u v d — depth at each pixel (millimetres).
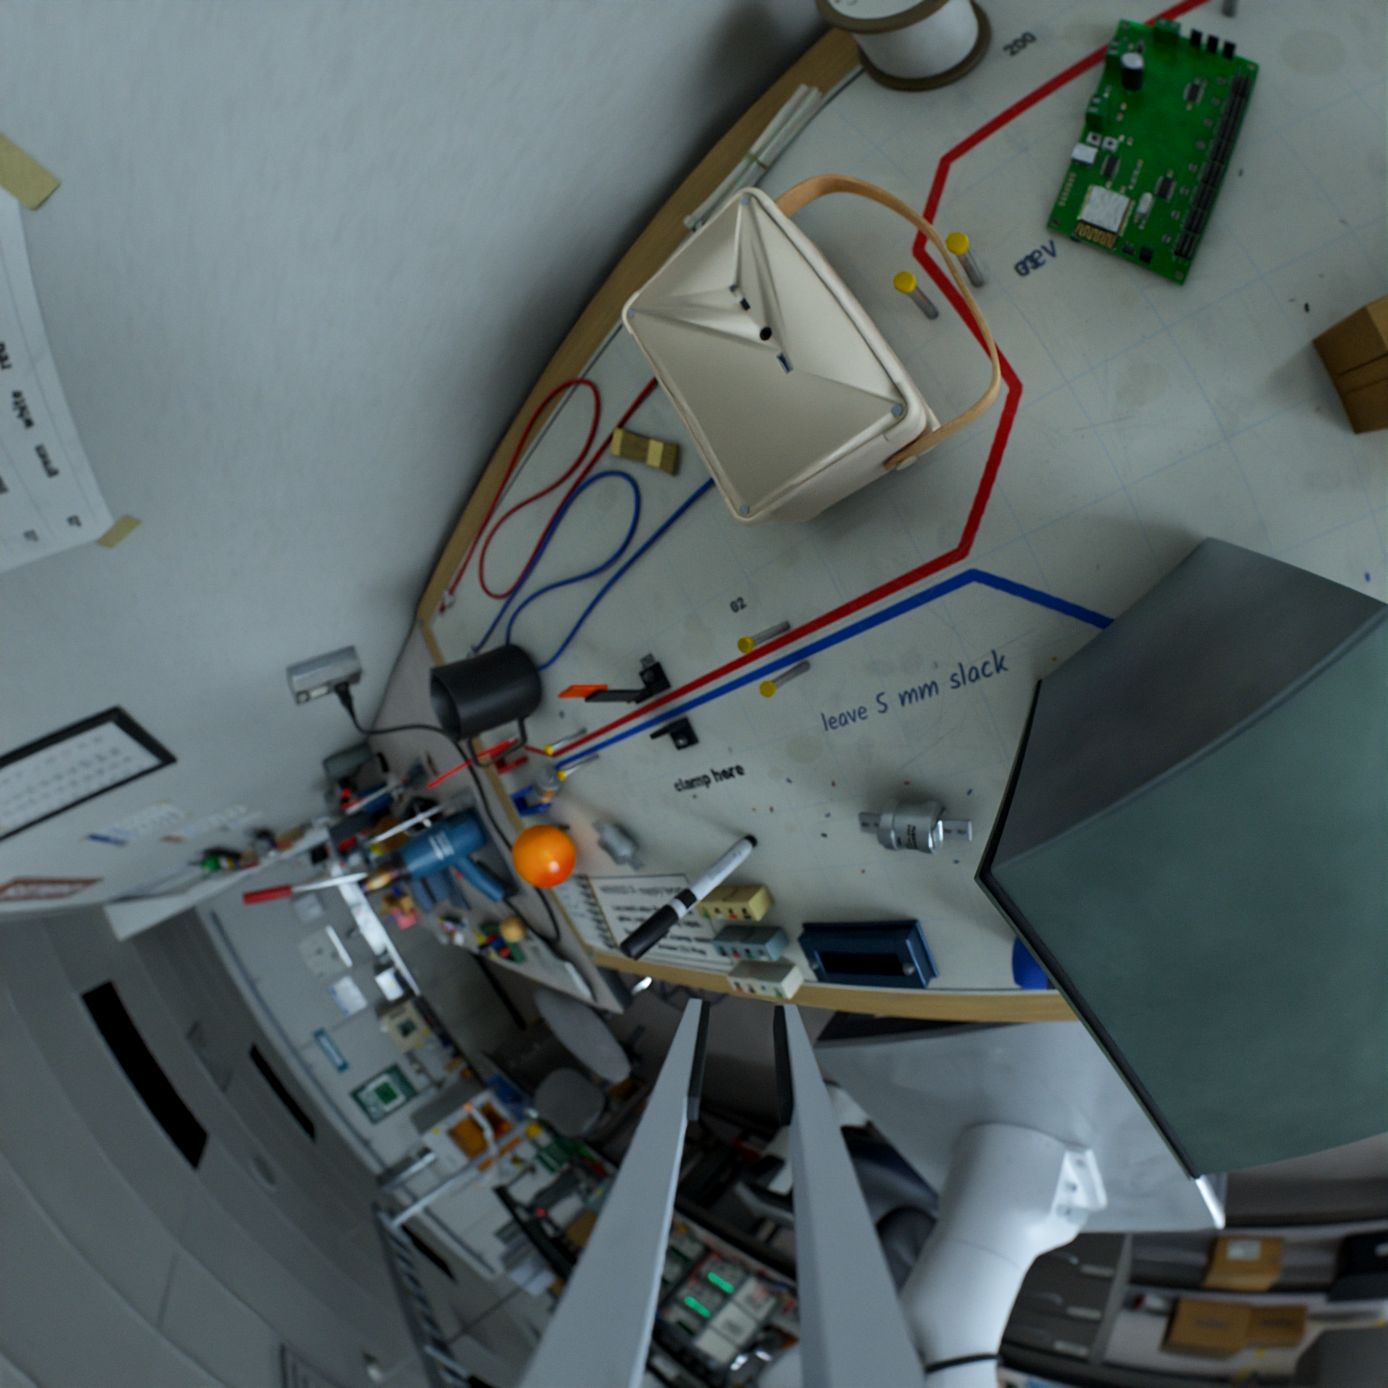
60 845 592
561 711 495
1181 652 100
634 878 517
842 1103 1697
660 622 363
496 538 472
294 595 494
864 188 150
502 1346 2551
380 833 1329
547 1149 2286
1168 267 105
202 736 662
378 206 171
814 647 288
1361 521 88
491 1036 5121
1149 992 82
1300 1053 53
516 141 171
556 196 219
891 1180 835
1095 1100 309
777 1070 83
